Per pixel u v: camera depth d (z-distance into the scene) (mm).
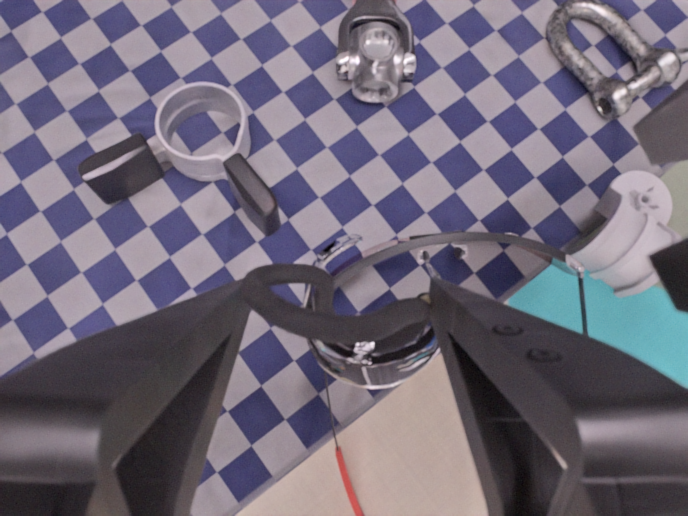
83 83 342
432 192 335
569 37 360
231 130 339
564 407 74
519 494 101
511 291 325
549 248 283
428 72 351
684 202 340
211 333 114
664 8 367
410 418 309
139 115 339
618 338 322
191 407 114
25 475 70
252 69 347
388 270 325
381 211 332
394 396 311
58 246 321
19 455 69
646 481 70
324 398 309
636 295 327
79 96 340
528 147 343
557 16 348
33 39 347
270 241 326
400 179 336
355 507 288
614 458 70
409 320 121
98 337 95
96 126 336
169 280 319
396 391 312
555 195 337
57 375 79
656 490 69
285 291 320
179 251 323
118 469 104
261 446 303
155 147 335
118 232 324
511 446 108
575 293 326
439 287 135
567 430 73
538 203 336
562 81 353
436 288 138
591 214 336
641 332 323
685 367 320
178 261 322
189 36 351
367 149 339
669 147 115
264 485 299
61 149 333
